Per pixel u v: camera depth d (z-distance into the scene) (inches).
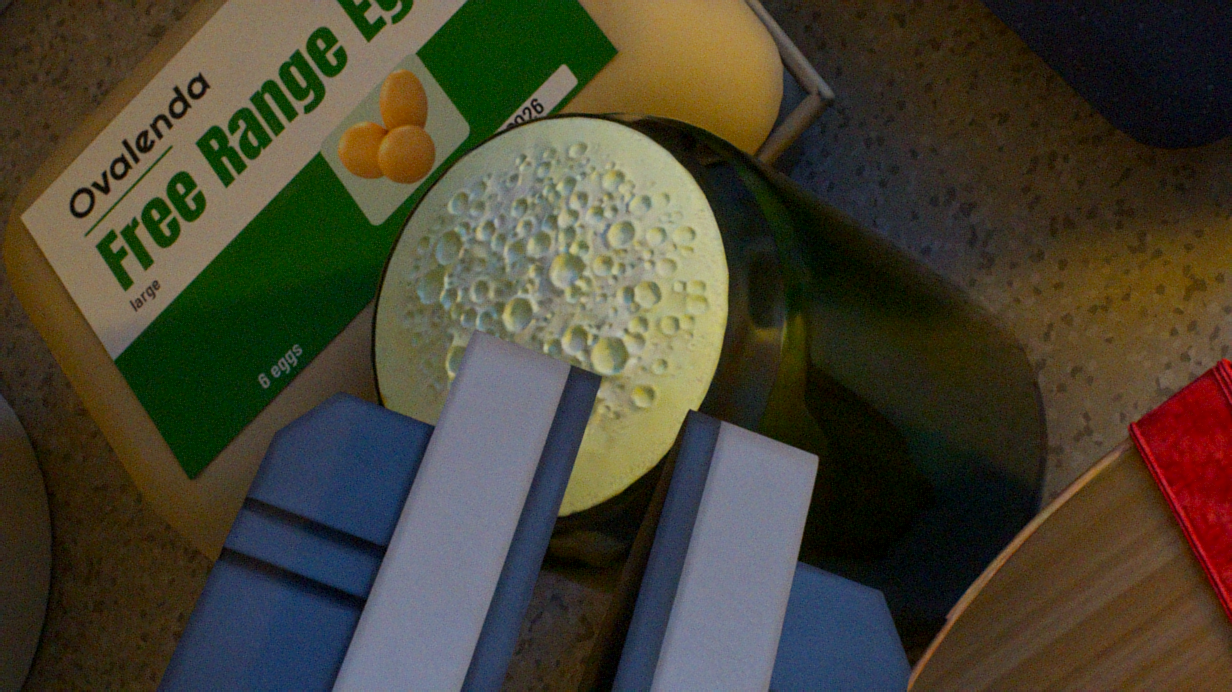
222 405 27.11
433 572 6.20
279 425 26.89
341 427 6.72
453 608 6.13
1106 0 26.19
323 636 6.22
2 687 30.64
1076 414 26.78
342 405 6.77
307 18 27.49
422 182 26.67
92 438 31.15
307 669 6.14
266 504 6.47
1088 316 26.90
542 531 6.38
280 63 27.53
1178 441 23.42
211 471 27.07
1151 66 25.90
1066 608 23.59
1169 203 26.78
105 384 27.71
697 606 6.35
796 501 6.70
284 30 27.58
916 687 23.98
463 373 6.70
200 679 6.03
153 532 30.62
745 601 6.40
